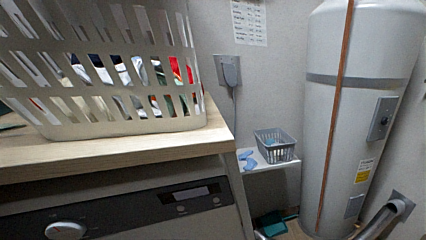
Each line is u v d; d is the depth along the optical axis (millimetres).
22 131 366
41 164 276
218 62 789
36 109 295
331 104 739
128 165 325
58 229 335
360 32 575
